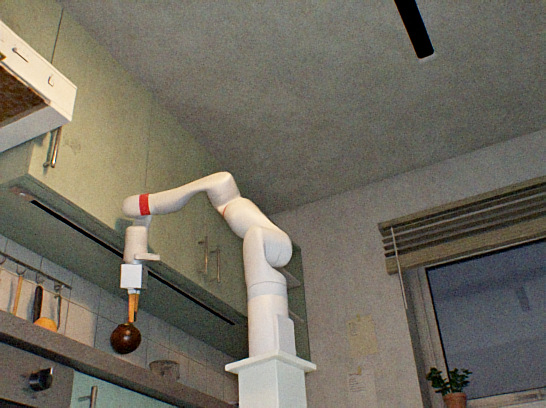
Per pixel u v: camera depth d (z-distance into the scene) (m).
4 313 1.077
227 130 3.064
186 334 2.702
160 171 2.284
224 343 2.842
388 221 3.289
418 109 2.999
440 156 3.342
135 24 2.468
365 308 3.171
